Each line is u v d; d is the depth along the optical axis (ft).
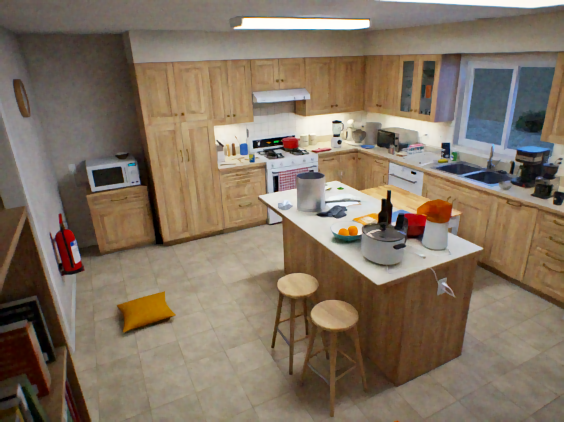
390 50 16.270
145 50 12.799
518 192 11.802
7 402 2.246
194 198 15.328
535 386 8.664
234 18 9.683
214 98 15.358
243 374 9.255
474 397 8.442
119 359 9.827
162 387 8.948
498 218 12.281
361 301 9.416
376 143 18.636
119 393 8.814
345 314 7.999
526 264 11.728
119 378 9.234
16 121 9.246
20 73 11.363
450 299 8.626
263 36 15.398
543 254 11.193
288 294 8.724
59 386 3.068
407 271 7.711
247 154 17.308
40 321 3.172
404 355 8.502
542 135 11.450
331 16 10.166
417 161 15.487
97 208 14.326
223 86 15.366
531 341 10.012
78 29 11.608
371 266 7.933
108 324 11.153
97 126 14.721
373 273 7.678
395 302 8.209
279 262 14.258
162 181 14.554
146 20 9.718
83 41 13.657
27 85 12.249
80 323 11.227
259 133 17.832
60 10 7.342
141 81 13.124
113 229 14.806
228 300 12.108
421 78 15.151
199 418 8.146
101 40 13.895
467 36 12.945
